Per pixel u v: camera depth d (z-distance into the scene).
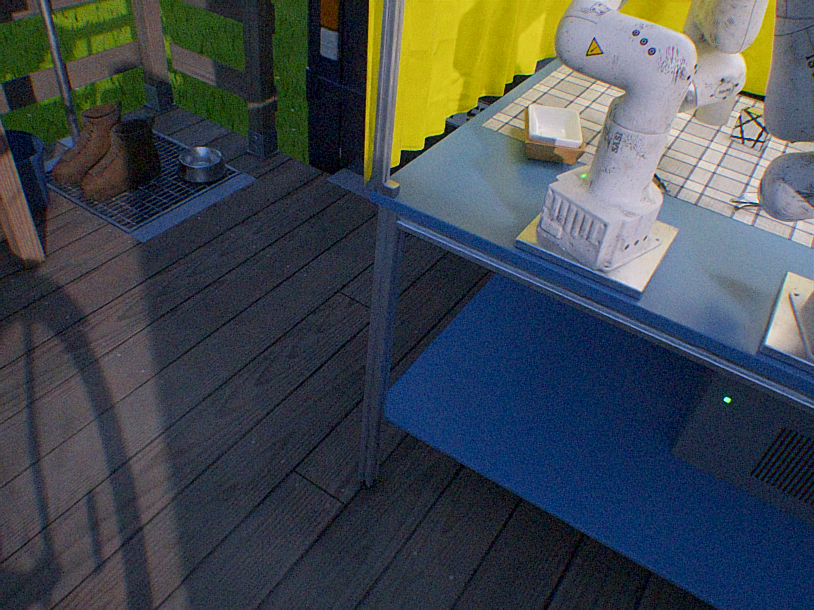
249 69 2.325
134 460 1.494
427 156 1.093
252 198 2.312
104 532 1.361
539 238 0.925
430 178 1.043
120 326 1.797
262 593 1.301
